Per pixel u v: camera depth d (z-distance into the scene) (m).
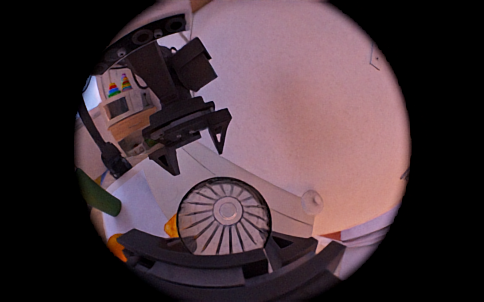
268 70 0.138
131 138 0.685
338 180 0.154
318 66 0.086
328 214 0.217
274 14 0.053
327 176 0.171
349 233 0.313
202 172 0.305
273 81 0.146
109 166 0.130
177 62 0.075
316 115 0.134
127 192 0.150
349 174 0.129
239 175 0.317
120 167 0.193
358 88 0.059
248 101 0.198
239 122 0.245
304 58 0.091
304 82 0.117
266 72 0.142
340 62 0.058
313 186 0.210
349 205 0.146
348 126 0.101
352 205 0.138
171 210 0.177
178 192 0.227
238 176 0.313
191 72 0.090
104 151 0.107
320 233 0.311
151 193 0.191
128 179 0.186
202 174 0.298
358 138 0.093
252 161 0.298
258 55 0.127
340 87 0.082
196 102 0.101
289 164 0.225
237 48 0.133
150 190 0.197
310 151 0.175
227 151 0.345
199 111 0.103
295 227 0.176
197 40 0.061
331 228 0.238
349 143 0.111
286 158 0.221
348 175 0.131
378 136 0.057
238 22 0.088
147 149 0.771
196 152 0.381
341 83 0.077
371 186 0.084
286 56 0.105
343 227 0.186
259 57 0.129
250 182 0.299
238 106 0.220
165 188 0.223
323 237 0.474
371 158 0.079
